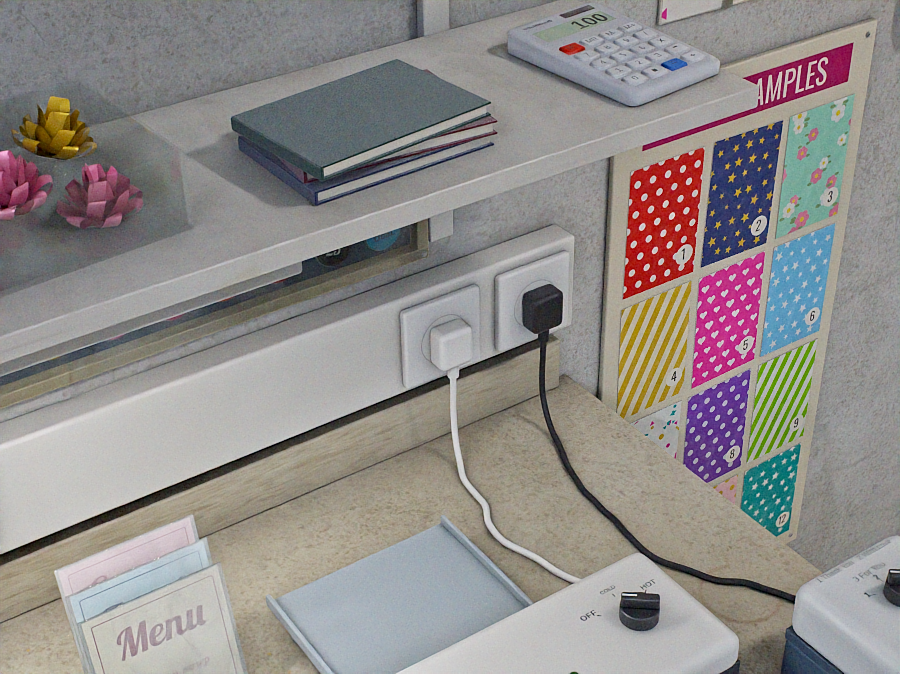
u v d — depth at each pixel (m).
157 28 1.054
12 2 0.982
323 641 1.128
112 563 1.056
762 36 1.433
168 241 0.900
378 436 1.357
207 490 1.266
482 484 1.348
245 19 1.092
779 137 1.507
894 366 1.878
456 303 1.302
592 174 1.386
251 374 1.214
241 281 0.891
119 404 1.151
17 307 0.838
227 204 0.939
